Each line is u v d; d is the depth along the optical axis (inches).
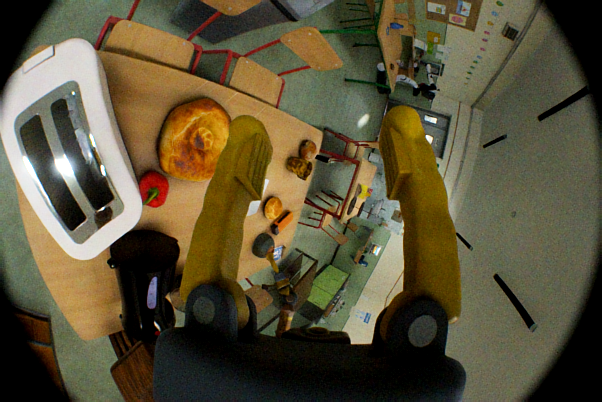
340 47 75.65
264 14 20.25
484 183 109.13
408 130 2.84
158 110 12.64
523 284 31.87
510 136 71.78
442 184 2.29
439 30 71.55
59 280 5.97
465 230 123.24
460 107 144.73
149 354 11.09
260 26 23.98
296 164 31.49
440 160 164.81
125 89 9.25
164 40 15.25
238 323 2.00
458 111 146.46
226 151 3.57
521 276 35.40
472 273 82.88
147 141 12.85
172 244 15.27
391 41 53.62
